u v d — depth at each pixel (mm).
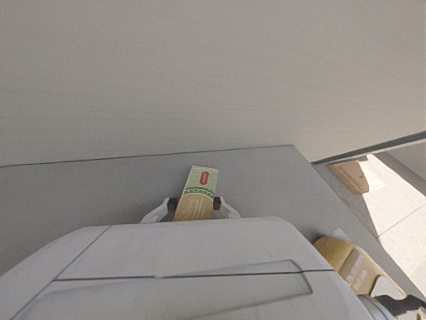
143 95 80
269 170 217
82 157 148
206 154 205
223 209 125
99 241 69
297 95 111
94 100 77
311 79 95
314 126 197
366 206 1303
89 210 124
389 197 1488
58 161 147
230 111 115
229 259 64
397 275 157
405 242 1138
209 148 204
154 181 157
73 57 54
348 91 120
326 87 108
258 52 68
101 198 133
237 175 194
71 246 64
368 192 1452
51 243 64
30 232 105
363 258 124
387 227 1196
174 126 122
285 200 187
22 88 63
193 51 61
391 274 156
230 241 75
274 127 171
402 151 2130
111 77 66
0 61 51
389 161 2082
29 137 98
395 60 93
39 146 112
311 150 419
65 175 138
